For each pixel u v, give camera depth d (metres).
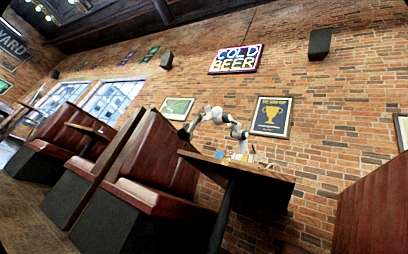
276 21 3.535
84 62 7.852
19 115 7.011
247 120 2.412
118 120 3.793
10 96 8.516
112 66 6.023
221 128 2.515
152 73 4.430
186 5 4.893
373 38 2.357
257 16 3.965
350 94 2.035
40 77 9.385
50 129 2.157
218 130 2.516
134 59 5.553
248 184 1.065
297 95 2.318
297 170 1.796
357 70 2.178
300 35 2.989
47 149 1.872
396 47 2.147
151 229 1.037
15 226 0.927
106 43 7.839
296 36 3.017
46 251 0.832
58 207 1.209
